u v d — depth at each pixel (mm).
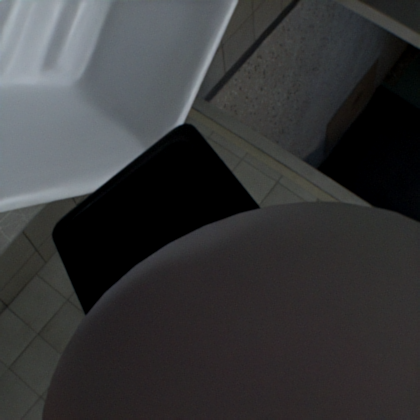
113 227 74
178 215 70
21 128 171
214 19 188
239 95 2969
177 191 72
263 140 2497
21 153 166
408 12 2555
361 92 4628
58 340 2319
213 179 70
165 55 194
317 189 2399
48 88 188
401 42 4858
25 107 177
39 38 175
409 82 4963
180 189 72
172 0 187
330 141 4650
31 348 2322
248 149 2507
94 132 192
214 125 2571
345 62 3957
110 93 200
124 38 194
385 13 2660
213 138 2541
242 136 2516
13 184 158
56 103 188
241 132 2523
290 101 3543
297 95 3580
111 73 198
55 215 2317
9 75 174
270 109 3370
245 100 3053
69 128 185
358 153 4902
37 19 170
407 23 2608
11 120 170
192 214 69
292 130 3840
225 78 2750
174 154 75
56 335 2328
